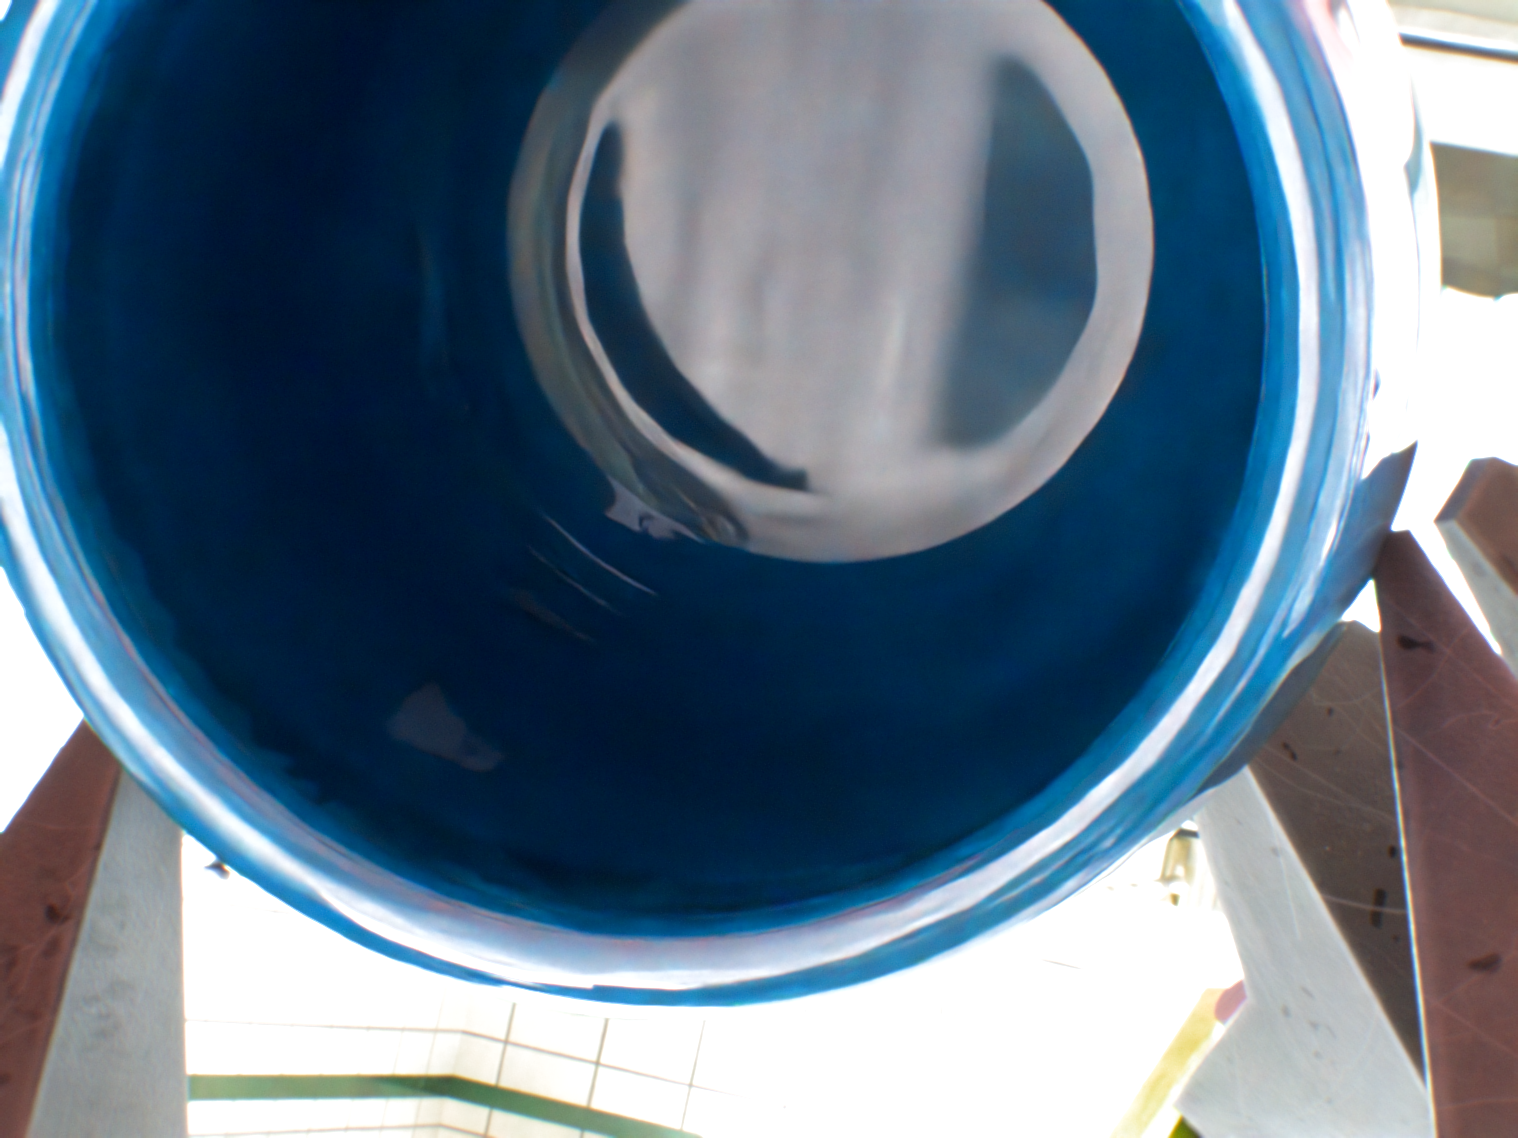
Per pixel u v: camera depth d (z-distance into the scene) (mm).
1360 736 261
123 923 188
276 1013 3155
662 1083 3639
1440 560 2849
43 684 2534
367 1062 3424
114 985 185
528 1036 3681
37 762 2545
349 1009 3345
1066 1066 3541
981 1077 3560
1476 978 159
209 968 2978
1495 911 162
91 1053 181
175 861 197
